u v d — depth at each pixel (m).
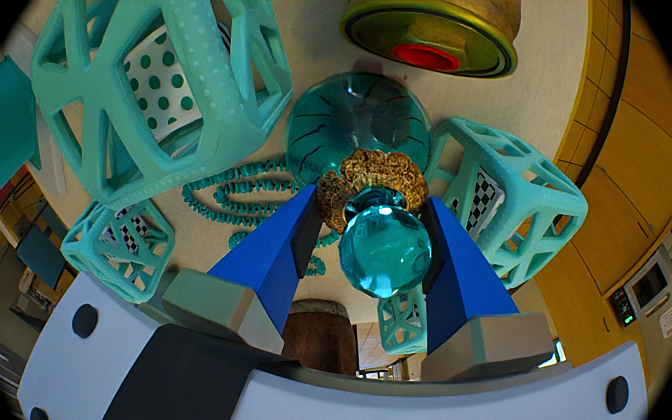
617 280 0.514
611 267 0.588
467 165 0.099
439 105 0.120
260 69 0.070
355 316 0.379
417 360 4.282
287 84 0.095
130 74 0.052
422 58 0.073
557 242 0.087
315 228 0.081
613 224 0.596
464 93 0.111
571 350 0.784
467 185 0.100
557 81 0.085
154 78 0.057
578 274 0.908
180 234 0.208
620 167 0.492
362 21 0.052
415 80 0.109
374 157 0.061
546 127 0.116
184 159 0.052
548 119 0.111
